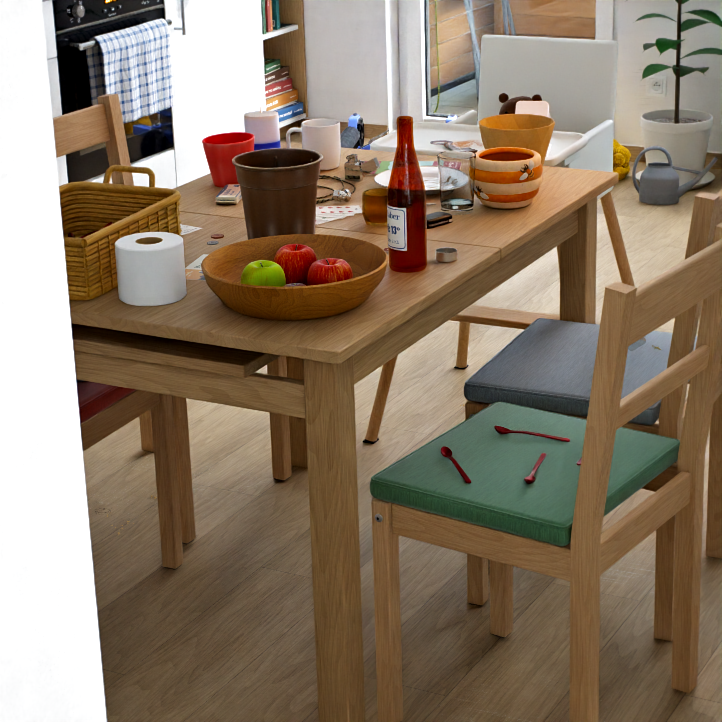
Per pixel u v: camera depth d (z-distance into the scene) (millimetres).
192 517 3800
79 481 1018
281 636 3410
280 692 3213
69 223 3293
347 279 2870
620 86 6852
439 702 3164
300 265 2939
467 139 4051
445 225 3332
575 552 2745
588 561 2736
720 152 6744
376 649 3050
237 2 6381
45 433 984
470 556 3469
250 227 3205
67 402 998
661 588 3312
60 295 979
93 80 5658
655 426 3224
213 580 3641
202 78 6247
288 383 2822
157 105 5891
